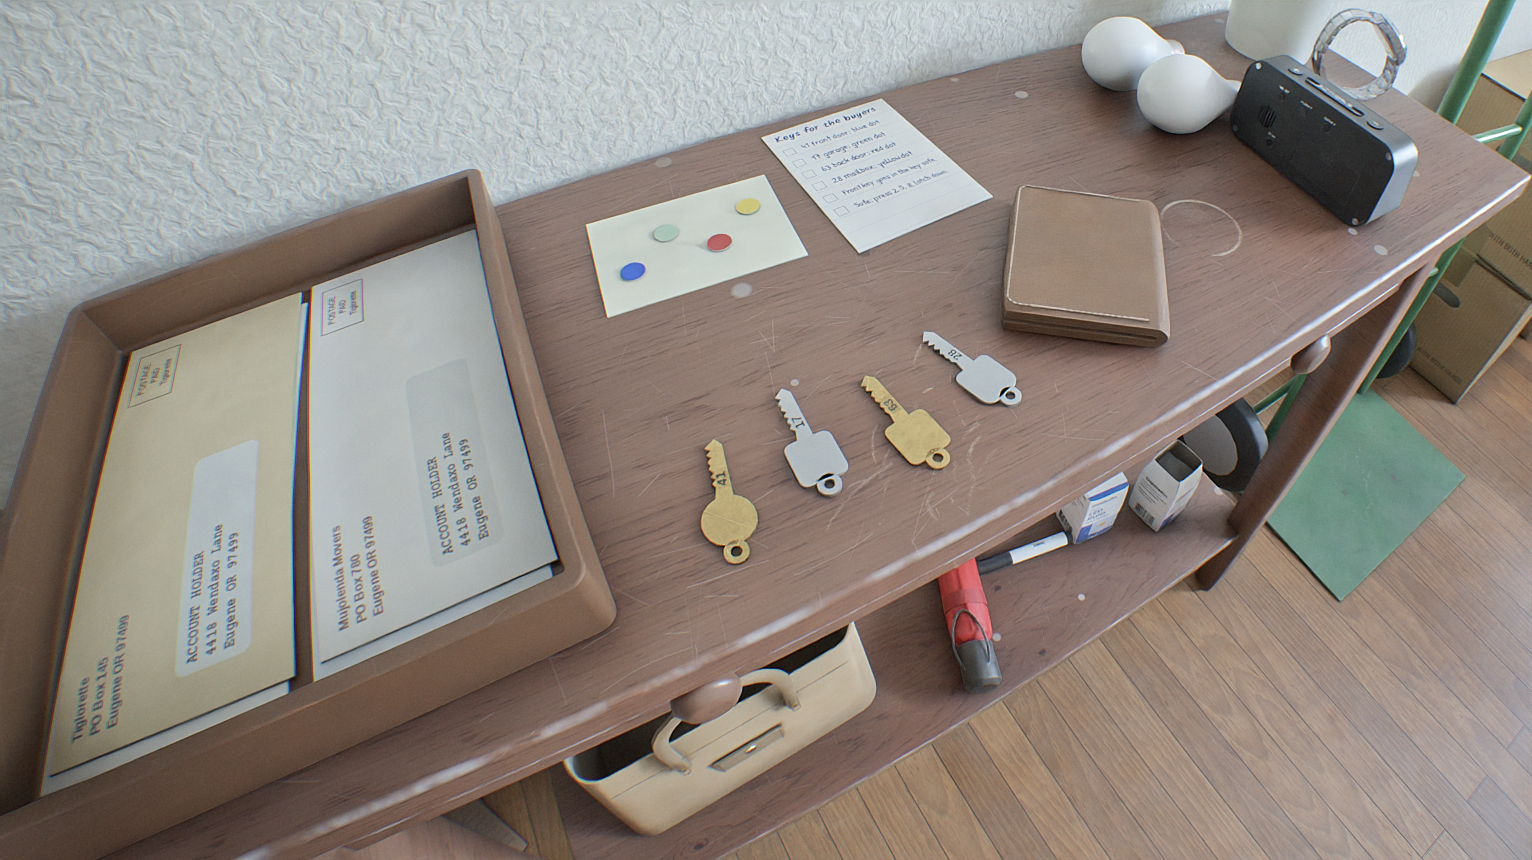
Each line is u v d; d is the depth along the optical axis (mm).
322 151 383
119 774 165
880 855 799
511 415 329
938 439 354
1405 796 861
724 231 453
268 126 357
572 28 437
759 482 331
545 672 255
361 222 380
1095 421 371
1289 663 1010
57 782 179
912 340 402
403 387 332
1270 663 1010
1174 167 539
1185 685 985
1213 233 487
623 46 464
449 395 332
